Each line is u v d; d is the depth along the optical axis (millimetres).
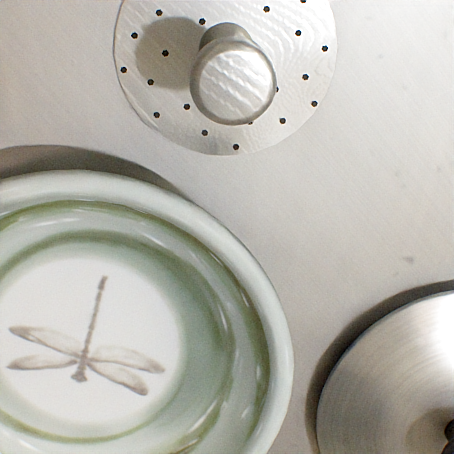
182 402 204
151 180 191
